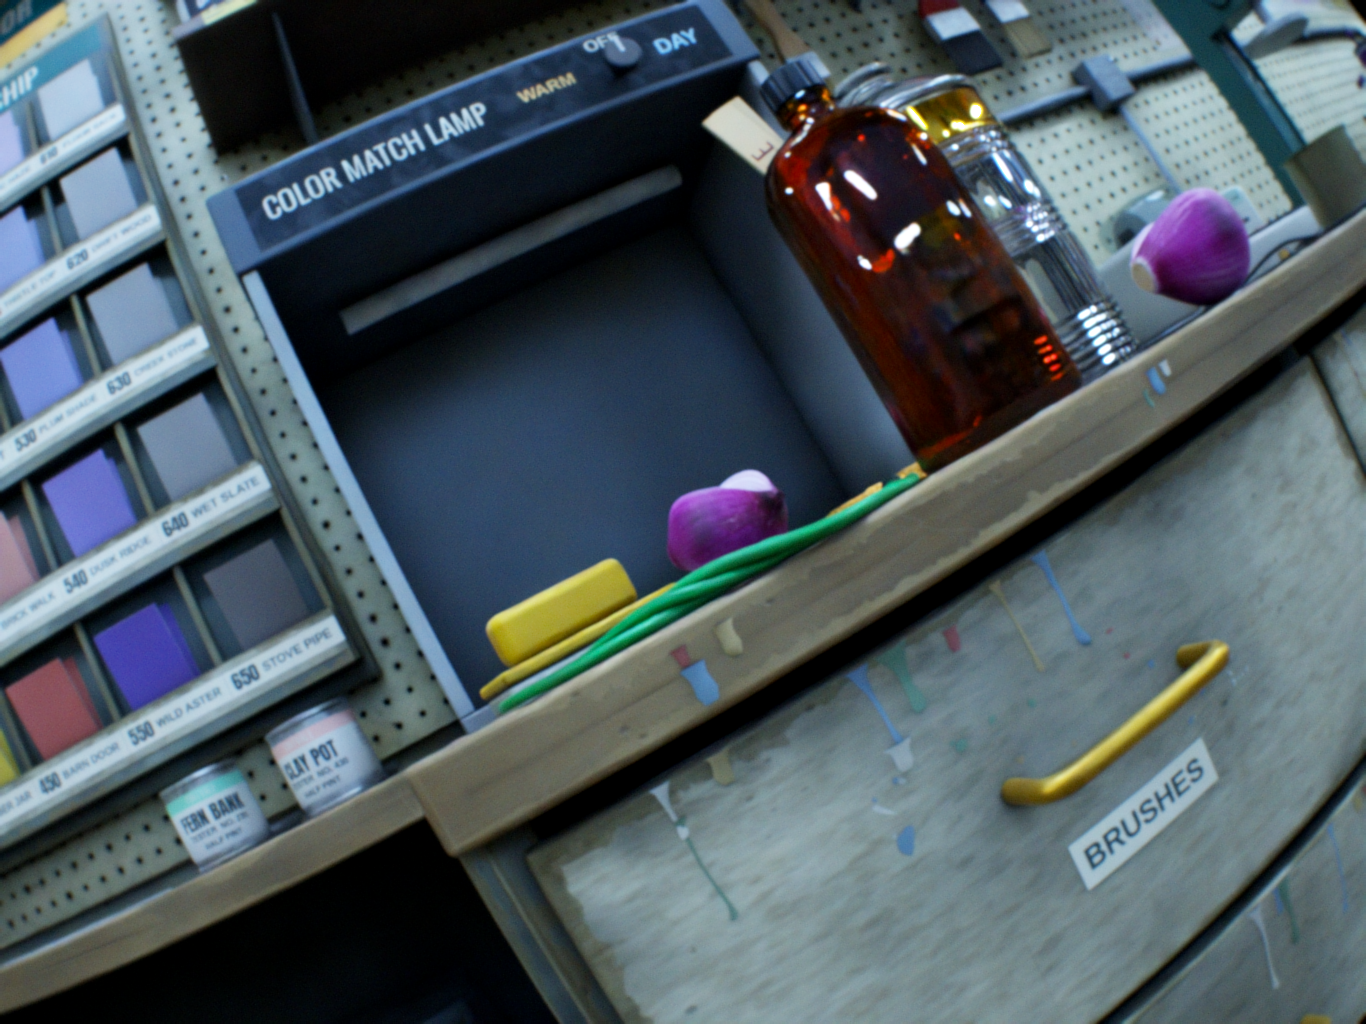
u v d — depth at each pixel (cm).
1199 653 38.6
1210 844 39.0
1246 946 38.4
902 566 38.3
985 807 37.8
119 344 94.3
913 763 37.7
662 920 35.3
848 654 91.1
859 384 91.3
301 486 99.9
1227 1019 37.6
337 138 73.3
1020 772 38.3
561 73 77.0
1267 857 39.3
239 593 90.9
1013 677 38.9
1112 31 129.0
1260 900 38.9
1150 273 50.2
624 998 34.5
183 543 92.0
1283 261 78.8
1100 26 128.8
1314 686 41.3
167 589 93.4
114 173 96.2
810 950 35.8
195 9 87.5
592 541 100.2
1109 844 38.2
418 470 99.0
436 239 83.0
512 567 98.6
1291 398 44.0
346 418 98.8
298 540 94.4
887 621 92.3
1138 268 51.3
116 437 95.2
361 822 58.5
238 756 94.0
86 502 90.2
